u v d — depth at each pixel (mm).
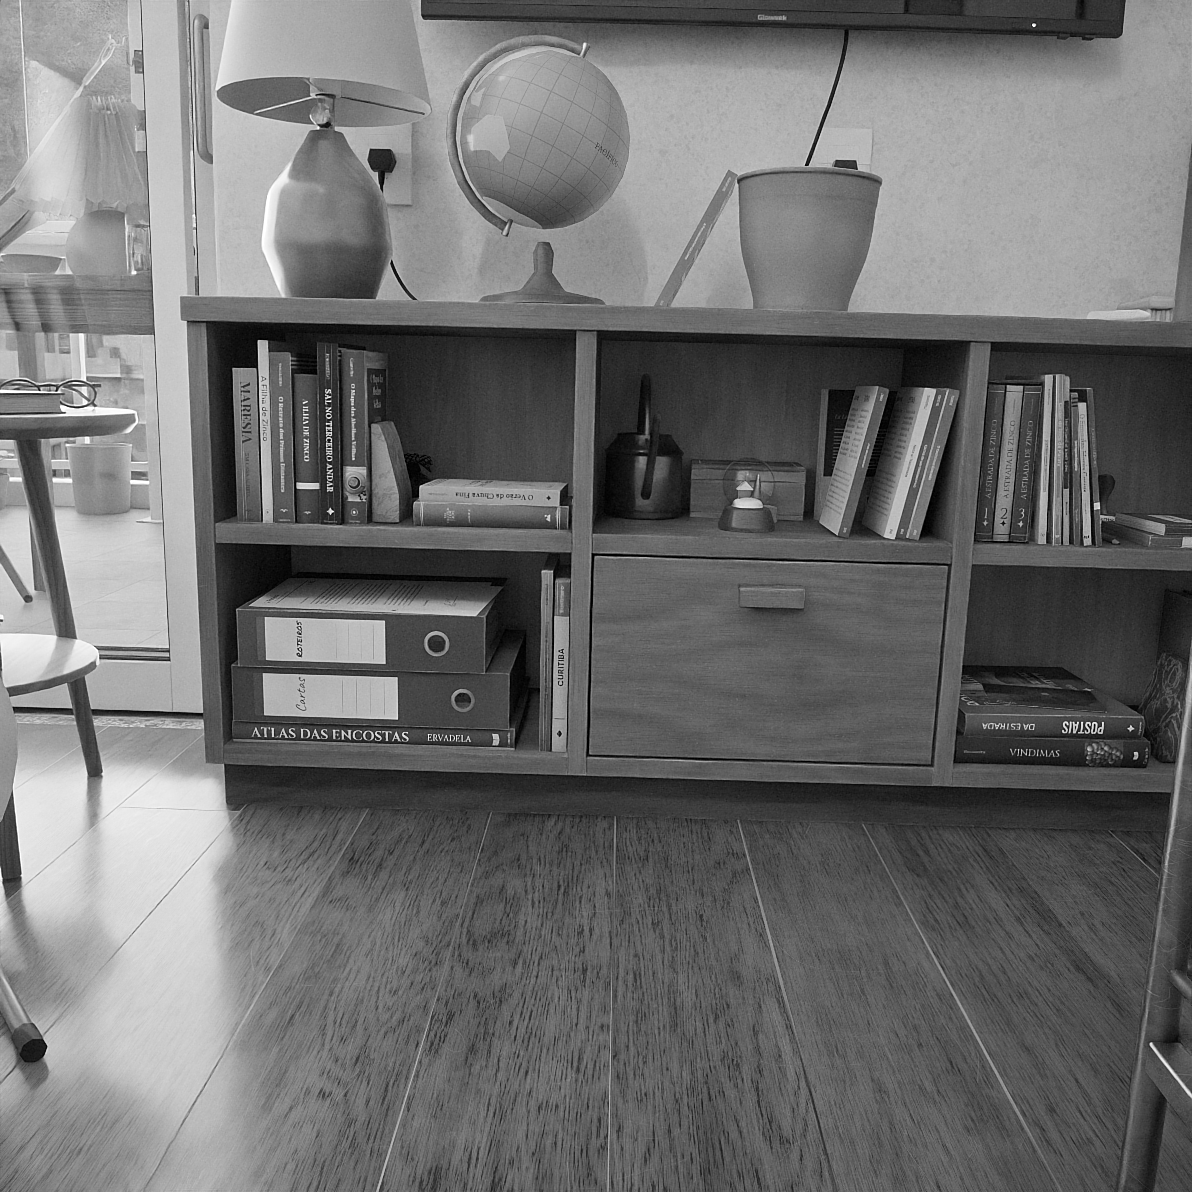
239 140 1651
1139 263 1662
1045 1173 836
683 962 1134
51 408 1273
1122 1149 607
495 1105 902
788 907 1260
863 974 1119
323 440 1397
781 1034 1012
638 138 1641
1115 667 1754
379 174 1629
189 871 1309
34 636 1527
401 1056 964
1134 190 1642
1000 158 1637
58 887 1257
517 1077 939
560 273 1681
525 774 1502
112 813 1472
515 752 1467
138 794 1541
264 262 1685
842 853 1410
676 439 1698
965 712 1461
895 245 1664
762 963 1136
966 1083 945
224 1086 915
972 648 1752
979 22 1536
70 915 1194
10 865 1267
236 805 1512
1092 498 1399
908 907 1267
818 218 1343
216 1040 978
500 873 1328
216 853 1360
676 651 1427
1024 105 1622
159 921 1187
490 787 1507
